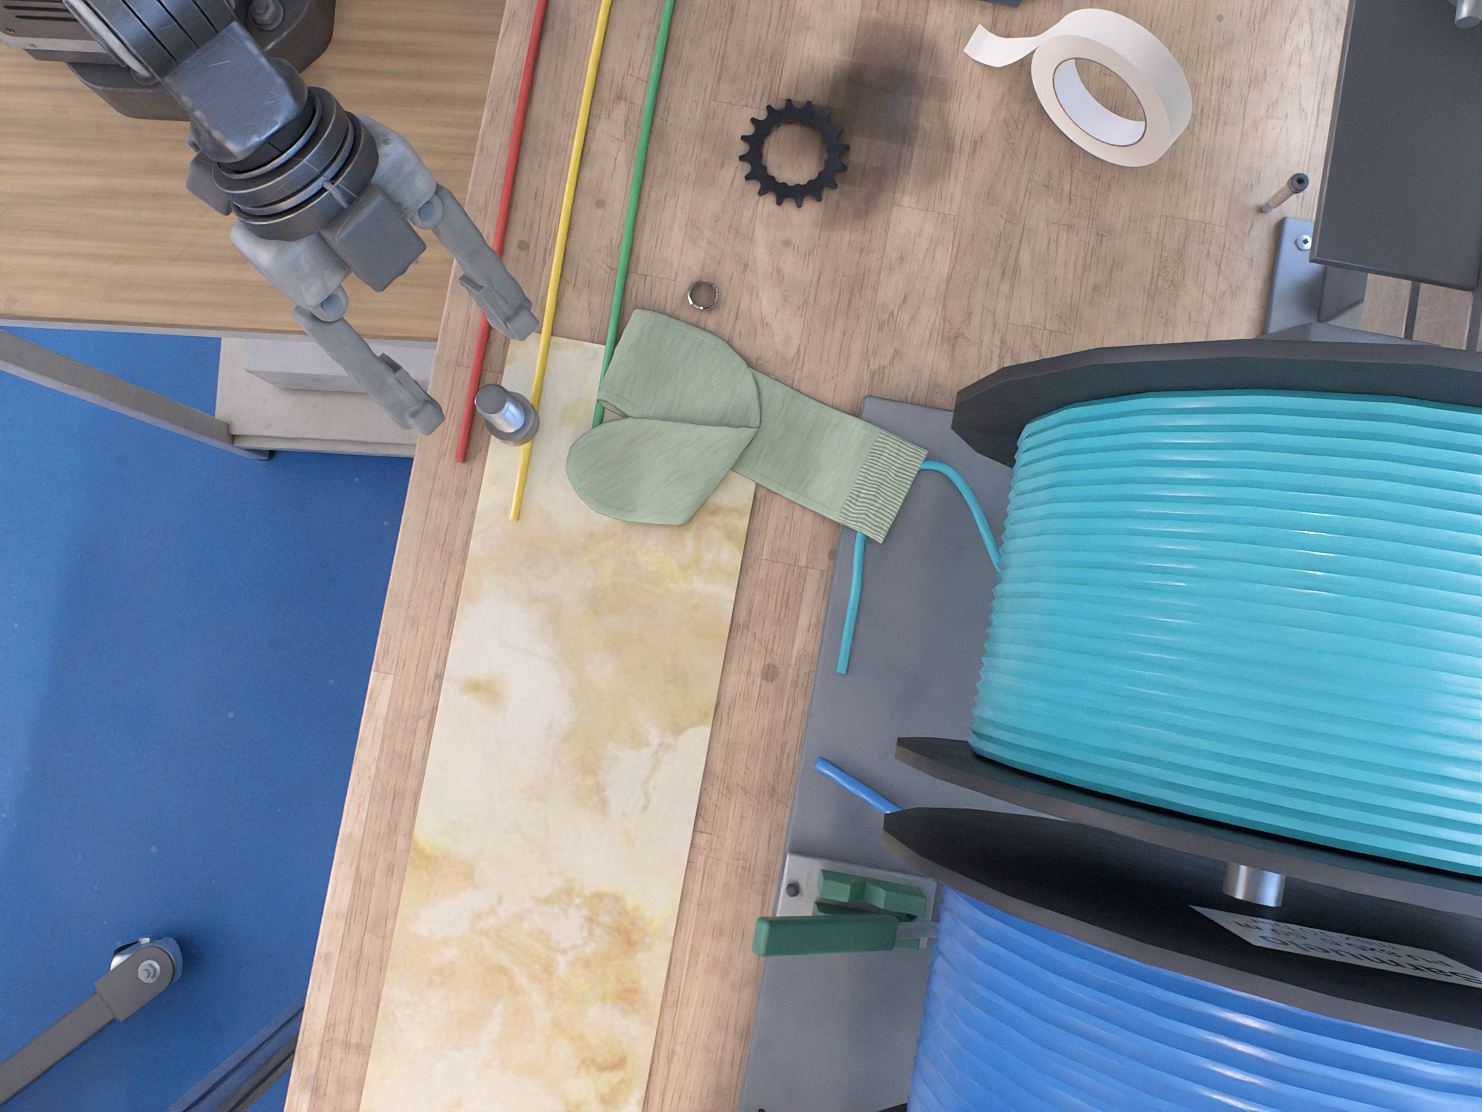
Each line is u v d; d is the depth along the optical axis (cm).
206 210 82.6
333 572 157.1
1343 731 32.6
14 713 155.9
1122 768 35.9
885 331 68.0
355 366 54.2
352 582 157.1
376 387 55.6
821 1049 64.5
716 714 66.7
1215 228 68.4
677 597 66.8
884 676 65.6
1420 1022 28.9
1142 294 68.1
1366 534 33.0
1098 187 68.5
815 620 67.0
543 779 66.2
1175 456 36.5
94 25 39.4
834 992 64.7
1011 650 42.1
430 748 66.3
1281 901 42.8
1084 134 67.1
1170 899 39.6
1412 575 32.7
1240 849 30.7
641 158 67.9
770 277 68.1
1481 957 39.8
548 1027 65.4
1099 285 68.2
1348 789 32.5
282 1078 153.4
